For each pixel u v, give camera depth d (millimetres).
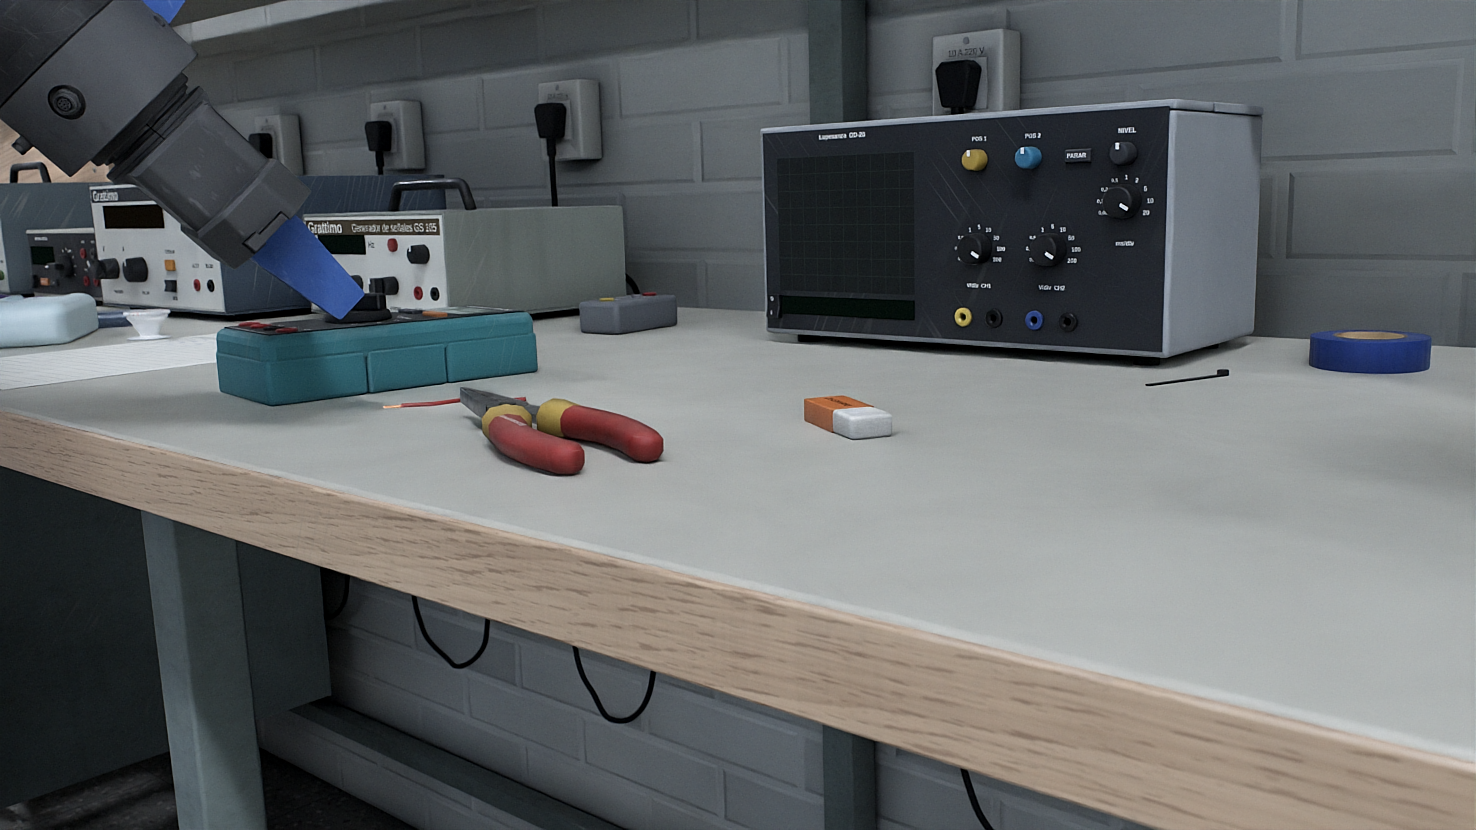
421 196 1459
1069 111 803
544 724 1723
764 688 381
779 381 792
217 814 779
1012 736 326
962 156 844
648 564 413
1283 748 280
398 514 498
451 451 600
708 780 1525
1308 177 972
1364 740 269
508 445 561
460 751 1869
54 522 1586
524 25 1528
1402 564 384
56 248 1625
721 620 389
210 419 711
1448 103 902
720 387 775
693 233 1400
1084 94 1079
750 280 1357
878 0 1198
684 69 1371
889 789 1341
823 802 1407
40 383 877
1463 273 913
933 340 897
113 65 587
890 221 904
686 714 1532
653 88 1405
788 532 440
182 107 617
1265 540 414
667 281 1438
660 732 1569
